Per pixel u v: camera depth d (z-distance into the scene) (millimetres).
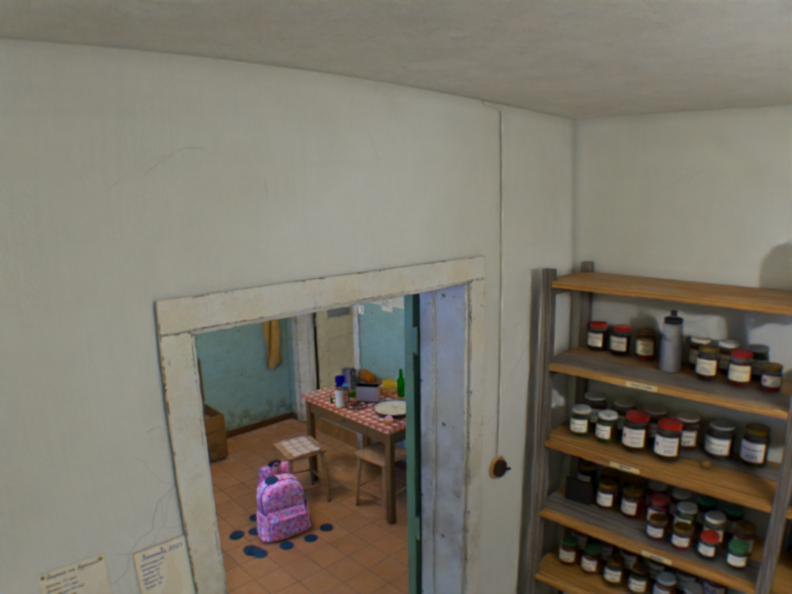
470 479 1897
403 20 925
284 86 1245
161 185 1075
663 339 1842
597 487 2247
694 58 1118
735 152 1731
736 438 1842
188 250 1133
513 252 1946
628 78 1358
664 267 1975
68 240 960
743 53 1047
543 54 1152
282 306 1295
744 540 1664
